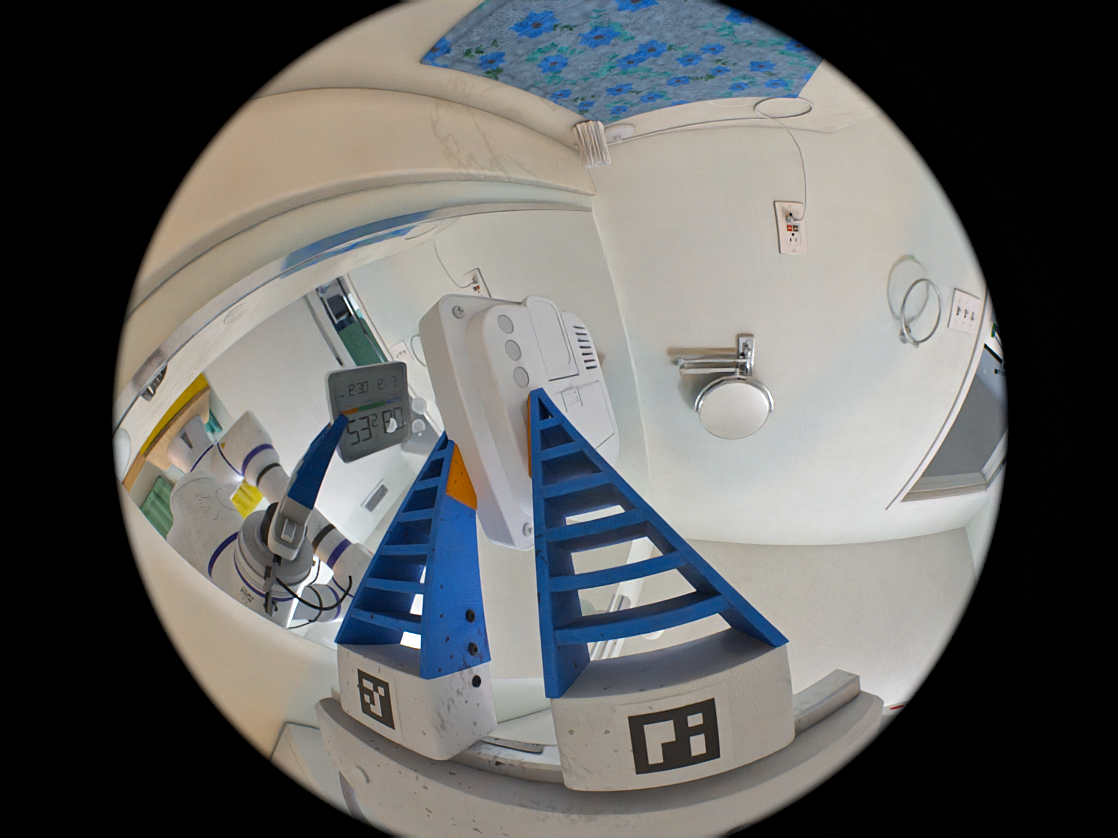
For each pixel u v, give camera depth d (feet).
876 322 0.901
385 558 0.185
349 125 0.173
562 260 1.052
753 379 1.642
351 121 0.171
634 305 1.879
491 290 0.692
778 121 0.406
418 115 0.288
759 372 1.743
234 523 0.168
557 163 0.886
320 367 0.324
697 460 2.675
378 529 0.421
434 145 0.367
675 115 0.636
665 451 2.791
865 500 1.762
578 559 1.270
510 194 0.736
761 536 3.093
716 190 1.042
